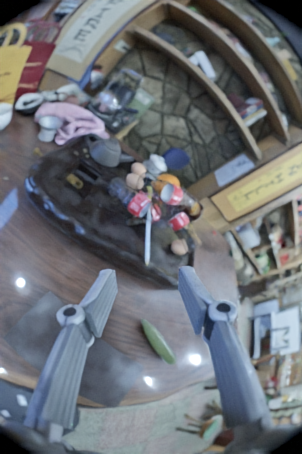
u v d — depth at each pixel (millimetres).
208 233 803
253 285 2514
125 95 611
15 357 107
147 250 337
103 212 327
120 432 348
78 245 299
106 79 702
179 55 396
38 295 200
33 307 172
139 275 358
